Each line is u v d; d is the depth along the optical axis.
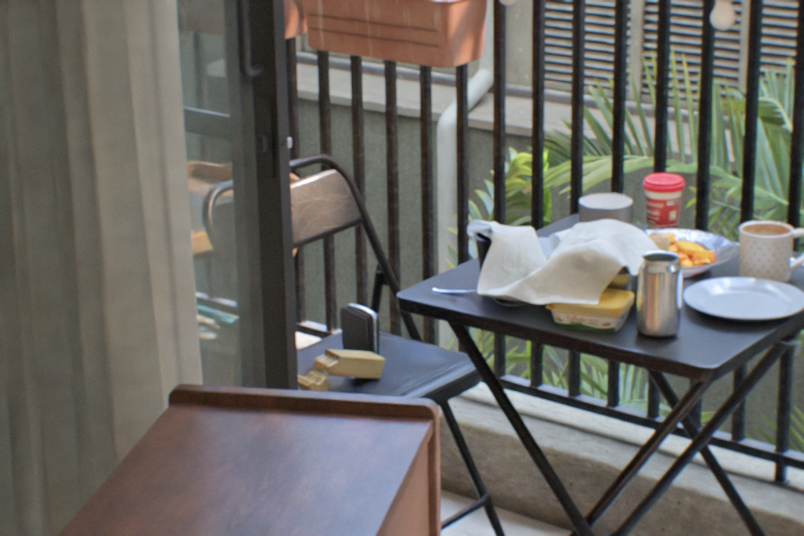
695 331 2.785
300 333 4.397
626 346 2.729
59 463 3.000
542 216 3.756
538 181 3.723
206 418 2.590
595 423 3.840
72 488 3.023
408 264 8.891
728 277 3.028
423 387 3.312
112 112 2.712
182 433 2.540
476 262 3.127
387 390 3.309
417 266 8.857
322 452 2.470
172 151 2.684
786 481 3.540
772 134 4.382
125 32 2.690
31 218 2.858
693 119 4.048
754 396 7.821
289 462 2.440
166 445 2.502
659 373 3.282
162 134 2.680
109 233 2.762
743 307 2.869
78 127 2.740
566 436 3.773
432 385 3.325
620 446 3.721
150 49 2.645
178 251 2.727
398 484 2.368
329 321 4.207
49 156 2.842
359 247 4.087
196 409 2.623
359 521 2.267
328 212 3.540
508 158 8.336
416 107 8.594
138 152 2.706
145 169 2.706
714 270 3.064
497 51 3.704
